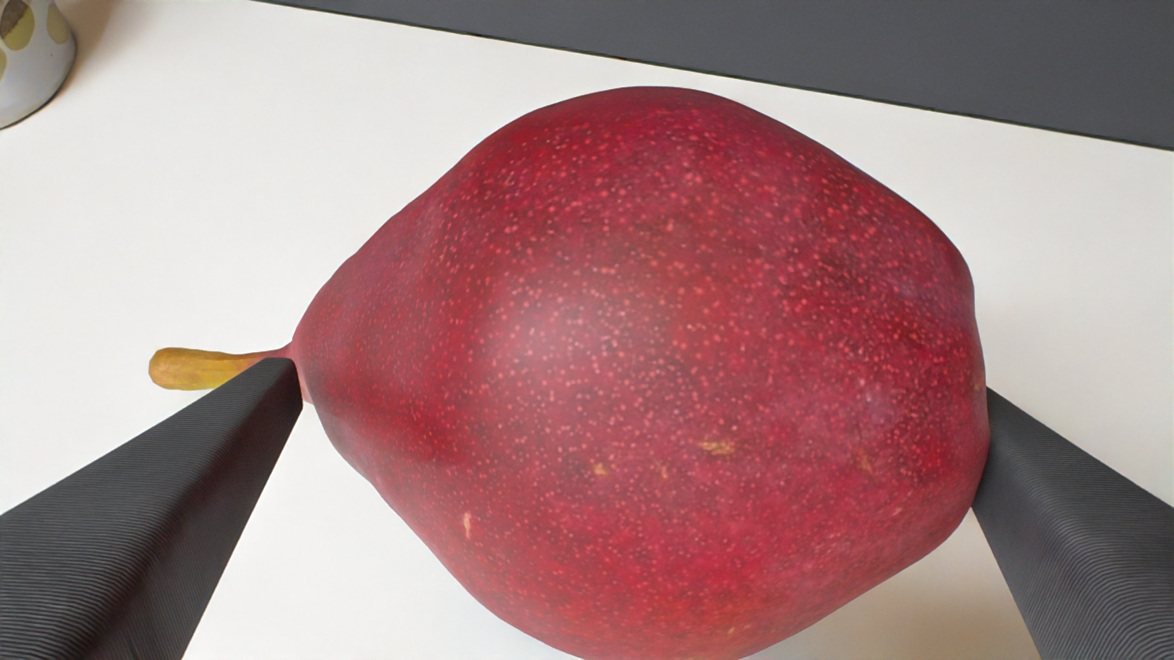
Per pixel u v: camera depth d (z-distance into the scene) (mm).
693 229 76
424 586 224
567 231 77
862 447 75
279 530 234
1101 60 315
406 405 84
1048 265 295
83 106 356
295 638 215
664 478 72
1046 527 77
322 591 223
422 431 82
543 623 84
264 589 224
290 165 331
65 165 332
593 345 73
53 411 259
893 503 77
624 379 72
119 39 388
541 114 90
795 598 80
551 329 74
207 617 219
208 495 80
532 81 365
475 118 349
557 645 88
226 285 292
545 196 80
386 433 88
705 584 76
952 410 78
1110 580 68
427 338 82
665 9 350
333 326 101
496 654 213
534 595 81
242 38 388
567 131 84
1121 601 66
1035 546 78
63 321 282
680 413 72
